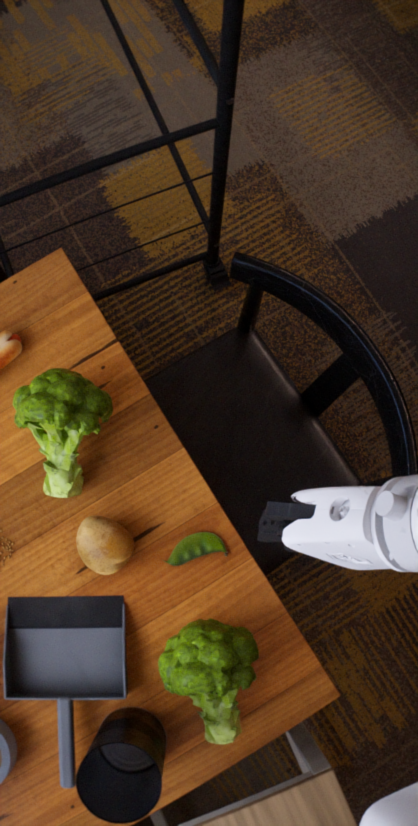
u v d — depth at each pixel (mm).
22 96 1976
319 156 1971
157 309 1868
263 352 1378
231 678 882
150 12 2048
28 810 949
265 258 1906
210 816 958
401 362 1867
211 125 1185
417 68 2046
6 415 1057
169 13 2050
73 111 1971
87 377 1072
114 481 1045
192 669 868
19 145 1945
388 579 1761
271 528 663
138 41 2025
